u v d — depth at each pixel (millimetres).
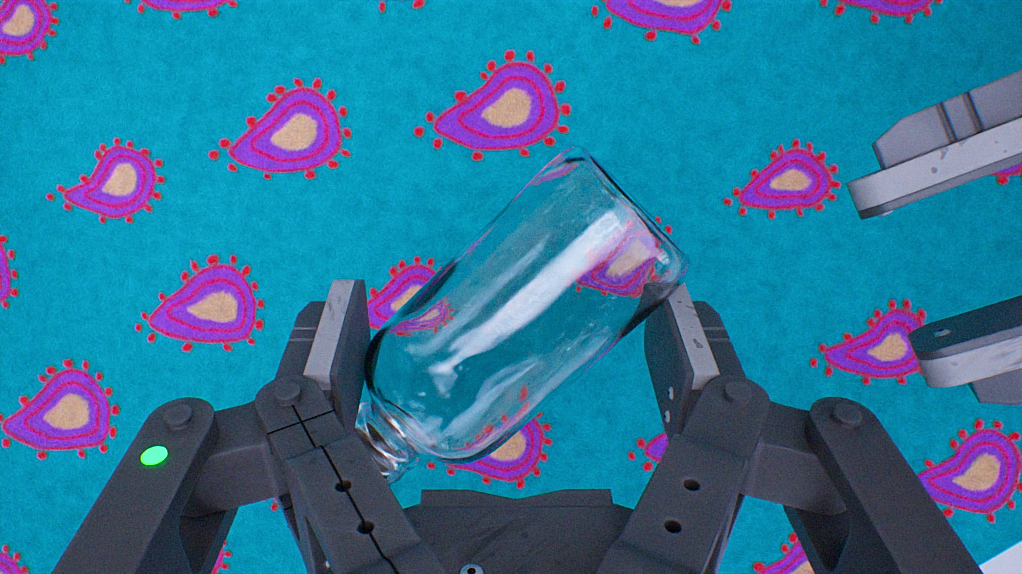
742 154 234
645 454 243
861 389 238
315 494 116
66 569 110
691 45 233
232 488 141
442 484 248
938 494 240
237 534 253
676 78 234
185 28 240
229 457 137
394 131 239
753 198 235
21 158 246
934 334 135
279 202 243
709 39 232
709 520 112
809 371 239
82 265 248
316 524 111
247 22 239
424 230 241
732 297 238
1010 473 238
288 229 243
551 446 245
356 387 170
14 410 253
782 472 141
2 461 255
